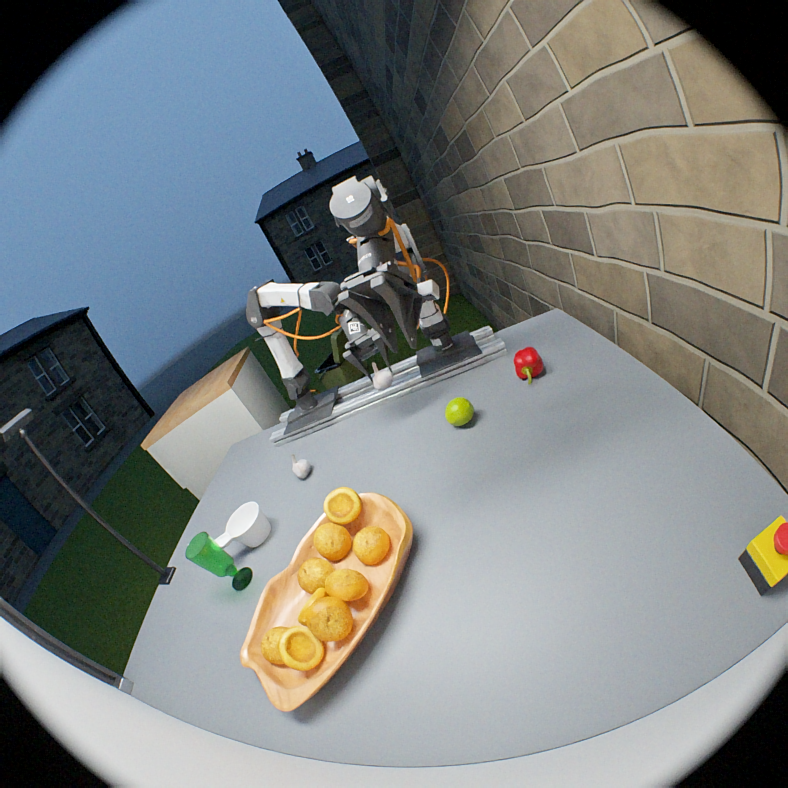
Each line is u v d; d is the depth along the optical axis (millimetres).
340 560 546
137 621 1470
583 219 708
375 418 938
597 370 658
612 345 699
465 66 720
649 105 273
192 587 639
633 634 245
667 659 195
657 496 366
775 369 268
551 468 520
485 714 251
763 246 217
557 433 577
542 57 409
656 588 271
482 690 280
